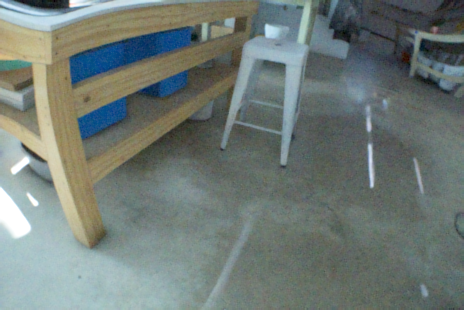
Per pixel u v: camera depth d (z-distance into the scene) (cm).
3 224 92.3
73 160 75.8
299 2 246.4
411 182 150.7
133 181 127.6
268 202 124.9
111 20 67.5
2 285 75.0
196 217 112.7
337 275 95.8
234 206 120.4
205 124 184.1
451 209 130.6
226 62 324.0
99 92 77.9
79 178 80.1
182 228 107.2
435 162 175.1
